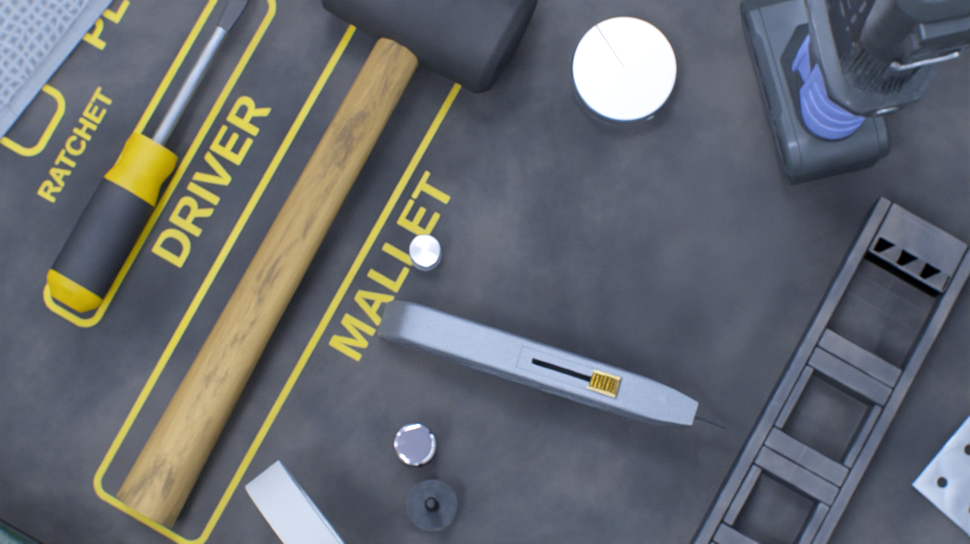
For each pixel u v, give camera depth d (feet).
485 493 4.027
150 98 4.100
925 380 4.047
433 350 3.953
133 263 4.069
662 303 4.061
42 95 4.101
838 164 3.968
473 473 4.030
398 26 3.953
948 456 4.017
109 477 4.030
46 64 4.094
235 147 4.090
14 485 4.028
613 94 4.043
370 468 4.031
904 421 4.039
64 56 4.095
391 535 4.019
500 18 3.925
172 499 3.948
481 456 4.034
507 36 3.929
